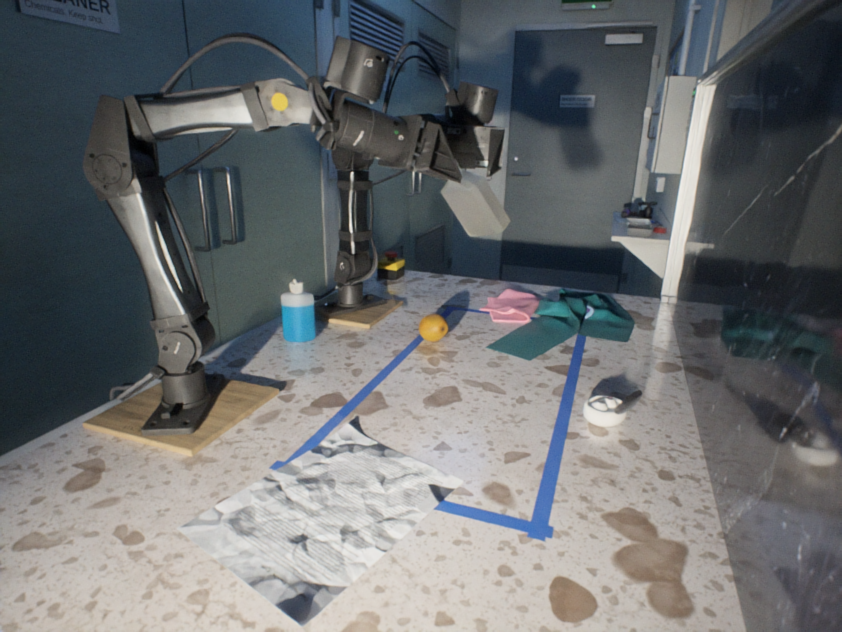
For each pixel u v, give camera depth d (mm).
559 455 771
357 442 790
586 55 3834
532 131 4105
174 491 674
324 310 1309
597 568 570
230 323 1908
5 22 1103
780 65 656
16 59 1131
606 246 4190
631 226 2231
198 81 1623
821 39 518
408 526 623
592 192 4102
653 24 3644
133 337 1511
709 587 549
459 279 1705
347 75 682
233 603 516
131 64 1396
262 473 714
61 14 1206
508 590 539
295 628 492
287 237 2184
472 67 4102
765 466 510
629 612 518
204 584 537
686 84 2023
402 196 3343
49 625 489
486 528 624
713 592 543
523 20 3894
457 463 746
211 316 1808
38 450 751
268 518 630
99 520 621
